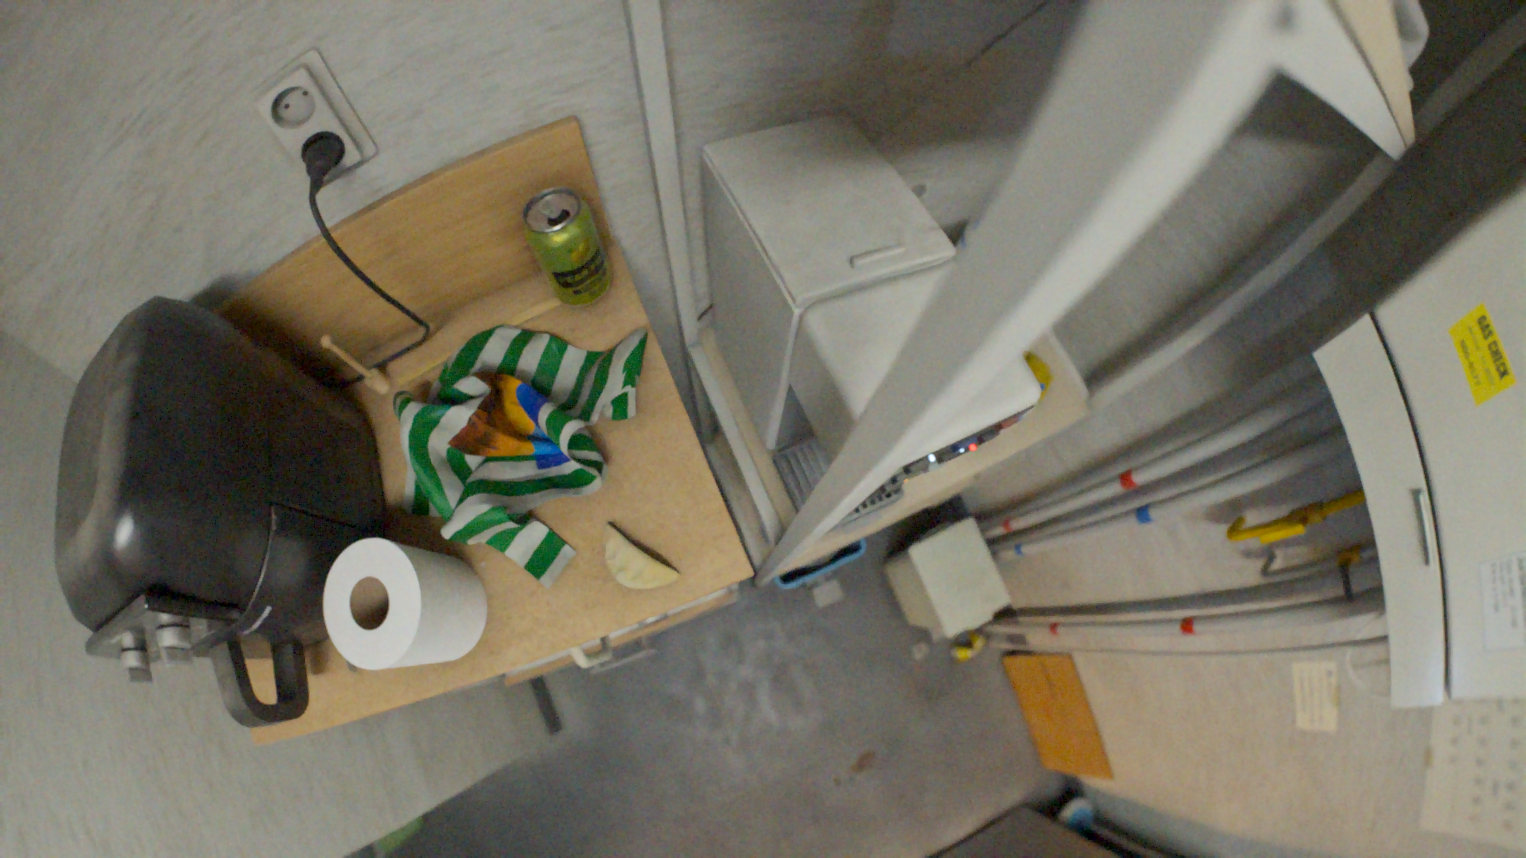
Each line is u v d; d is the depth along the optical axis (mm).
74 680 136
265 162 256
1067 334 847
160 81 113
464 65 292
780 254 387
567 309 504
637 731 1388
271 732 359
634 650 1462
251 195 270
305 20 177
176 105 144
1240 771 575
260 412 279
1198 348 572
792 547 537
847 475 267
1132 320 683
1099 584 979
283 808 374
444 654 360
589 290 476
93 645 133
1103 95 55
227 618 222
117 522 142
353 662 295
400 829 1123
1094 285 734
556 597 418
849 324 368
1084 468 929
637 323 498
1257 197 370
